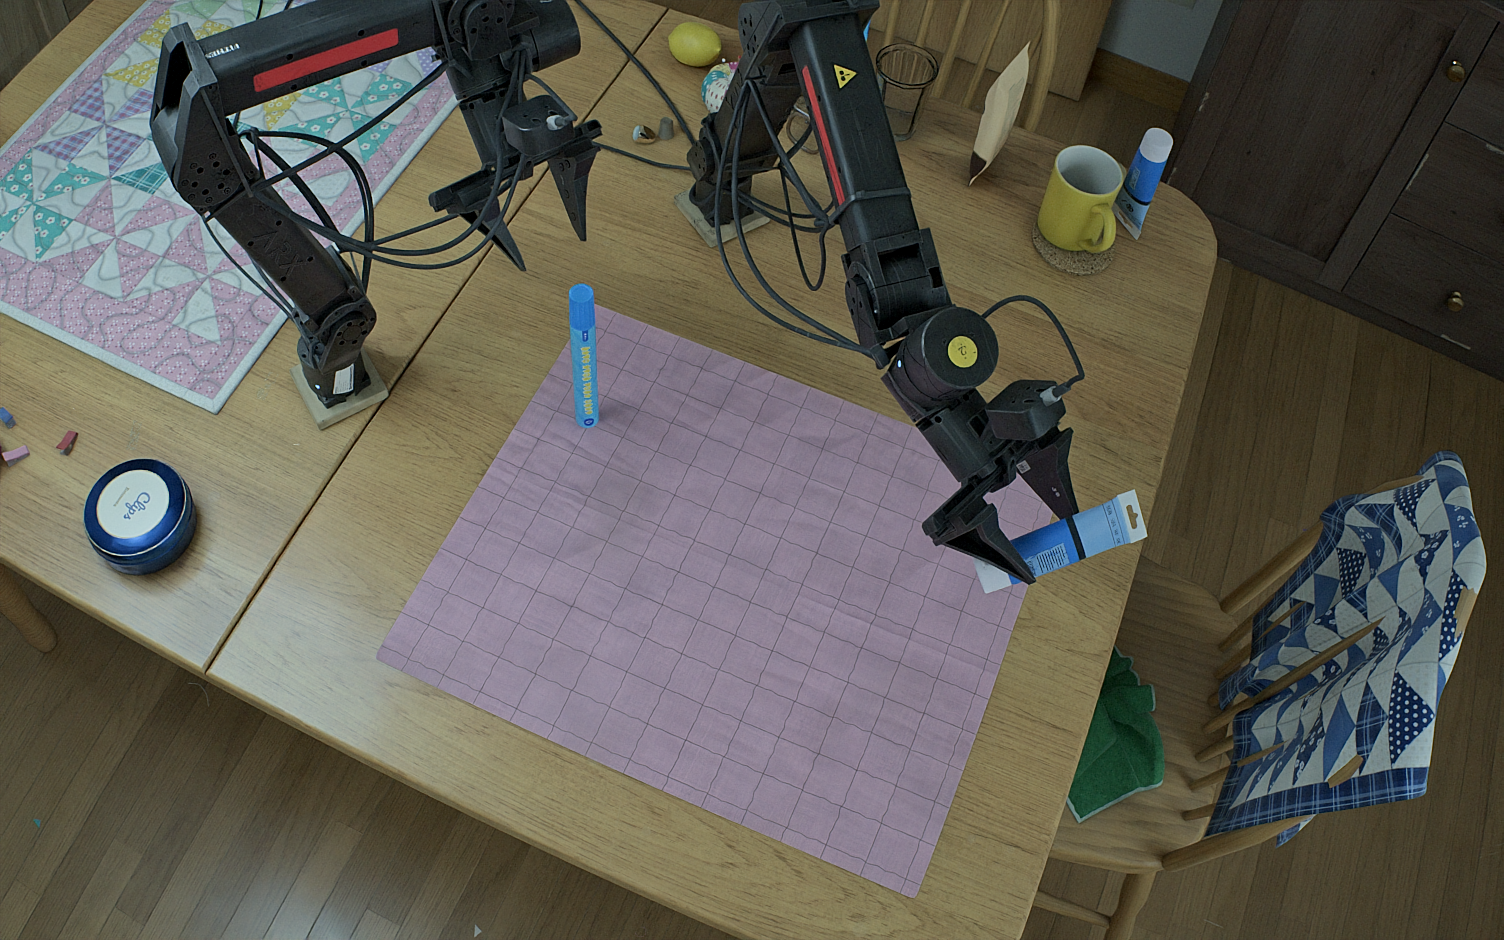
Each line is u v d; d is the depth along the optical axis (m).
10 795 1.775
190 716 1.879
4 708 1.847
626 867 1.074
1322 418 2.351
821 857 1.091
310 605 1.176
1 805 1.764
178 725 1.869
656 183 1.486
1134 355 1.408
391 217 1.431
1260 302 2.491
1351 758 1.136
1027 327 1.416
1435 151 2.087
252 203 1.025
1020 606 1.233
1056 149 1.571
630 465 1.283
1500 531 2.248
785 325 1.070
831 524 1.265
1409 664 1.094
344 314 1.186
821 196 1.494
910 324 1.003
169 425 1.266
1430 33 1.926
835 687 1.176
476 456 1.275
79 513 1.203
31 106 1.499
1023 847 1.108
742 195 1.376
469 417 1.299
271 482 1.241
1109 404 1.370
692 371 1.348
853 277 1.061
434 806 1.845
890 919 1.067
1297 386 2.386
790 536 1.255
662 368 1.347
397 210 1.437
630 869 1.073
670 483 1.276
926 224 1.485
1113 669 1.525
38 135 1.466
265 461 1.253
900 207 1.039
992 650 1.207
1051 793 1.136
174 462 1.243
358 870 1.783
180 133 0.920
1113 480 1.319
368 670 1.148
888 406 1.345
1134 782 1.458
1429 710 1.065
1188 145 2.322
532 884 1.798
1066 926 1.819
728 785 1.119
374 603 1.183
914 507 1.283
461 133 1.508
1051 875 1.860
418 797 1.850
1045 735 1.166
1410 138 2.092
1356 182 2.225
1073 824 1.441
